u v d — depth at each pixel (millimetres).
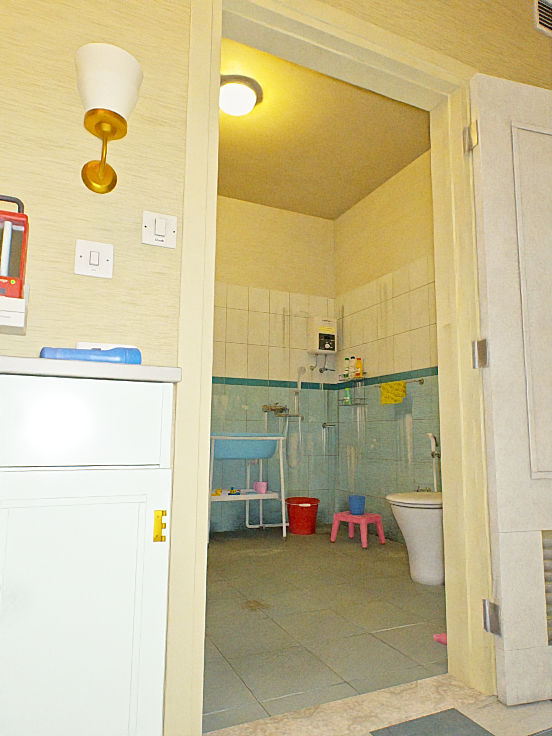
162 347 1217
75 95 1199
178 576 1156
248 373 4266
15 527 708
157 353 1210
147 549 780
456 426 1666
